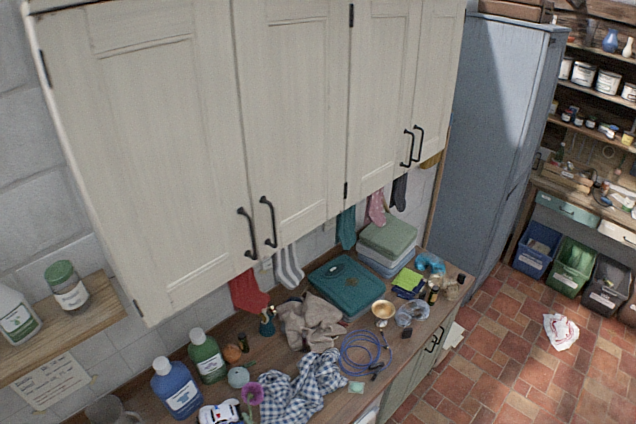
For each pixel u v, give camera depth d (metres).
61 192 0.714
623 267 2.420
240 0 0.527
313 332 1.320
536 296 2.576
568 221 2.731
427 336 1.306
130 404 1.048
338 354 1.212
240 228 0.758
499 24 1.538
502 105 1.725
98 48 0.407
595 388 1.852
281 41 0.632
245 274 0.908
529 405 1.835
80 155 0.451
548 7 1.566
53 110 0.437
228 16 0.526
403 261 1.601
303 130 0.780
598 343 2.138
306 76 0.716
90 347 0.913
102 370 0.974
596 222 2.145
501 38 1.565
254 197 0.750
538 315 2.416
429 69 1.063
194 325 1.211
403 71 0.955
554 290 2.614
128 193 0.535
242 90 0.614
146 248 0.602
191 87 0.545
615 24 1.850
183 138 0.576
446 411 1.871
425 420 1.835
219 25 0.523
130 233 0.566
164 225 0.619
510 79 1.629
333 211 0.990
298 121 0.757
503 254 3.014
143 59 0.466
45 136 0.639
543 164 2.610
